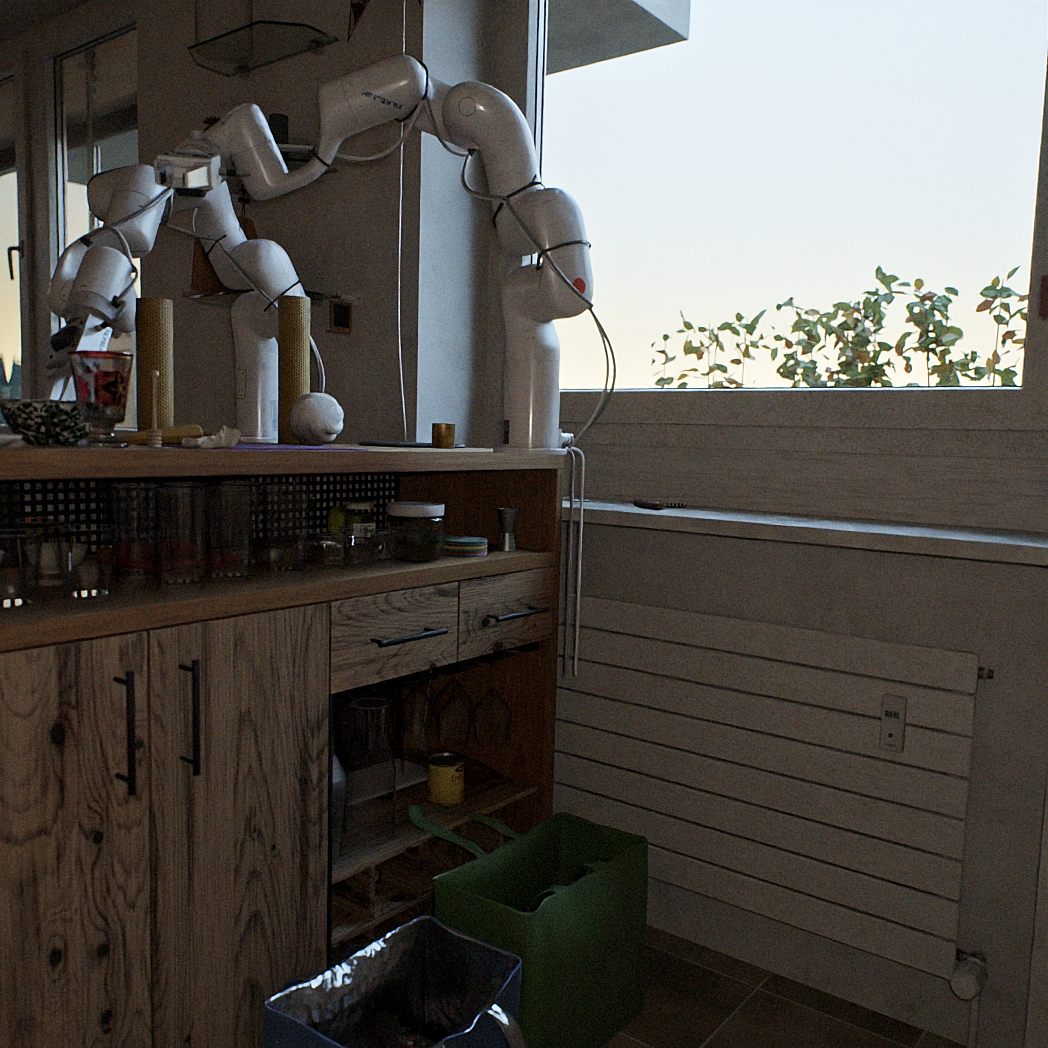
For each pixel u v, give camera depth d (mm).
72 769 1204
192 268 2480
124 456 1223
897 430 1849
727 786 1939
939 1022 1803
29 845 1169
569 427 2313
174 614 1299
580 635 2136
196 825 1355
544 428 1592
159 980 1329
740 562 1989
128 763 1224
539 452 1576
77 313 1462
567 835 1944
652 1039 1769
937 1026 1806
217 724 1369
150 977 1317
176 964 1348
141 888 1295
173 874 1332
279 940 1493
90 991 1248
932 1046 1771
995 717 1710
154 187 1682
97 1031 1261
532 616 1947
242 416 2003
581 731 2151
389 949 1559
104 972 1262
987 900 1738
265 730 1437
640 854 1805
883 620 1819
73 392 1408
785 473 1991
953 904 1687
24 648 1154
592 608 2112
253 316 1966
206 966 1389
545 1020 1572
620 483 2236
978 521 1771
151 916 1316
